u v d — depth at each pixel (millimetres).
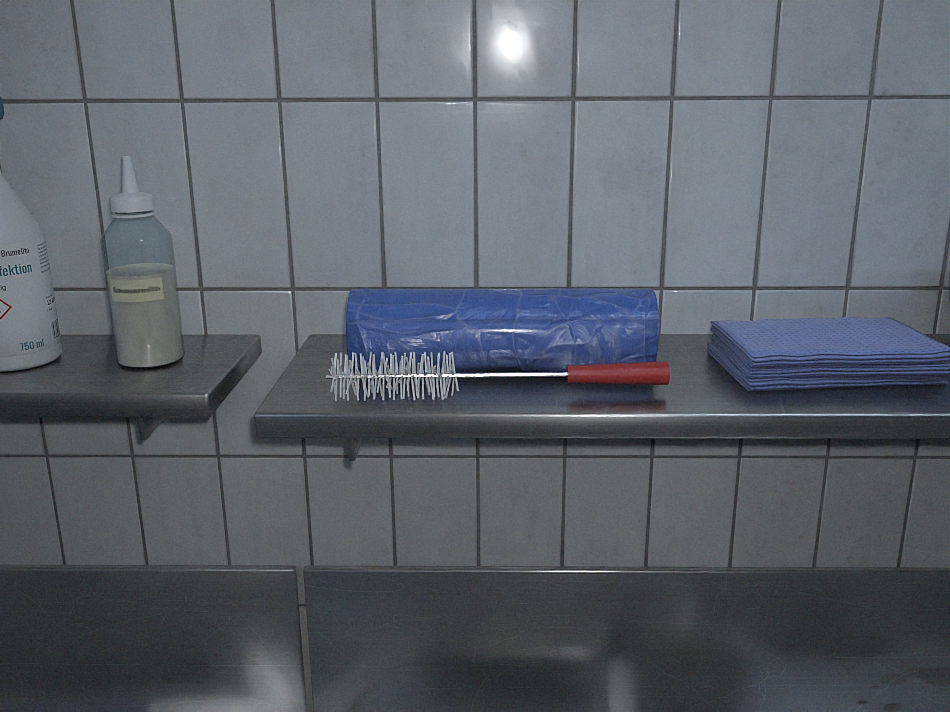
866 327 923
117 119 971
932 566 1119
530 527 1111
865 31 933
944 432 795
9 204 885
